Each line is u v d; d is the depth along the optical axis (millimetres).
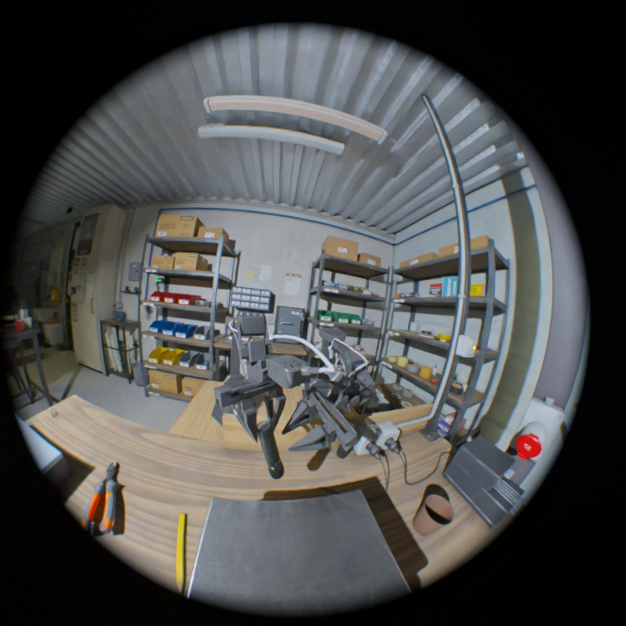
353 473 303
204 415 518
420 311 1518
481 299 627
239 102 441
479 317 850
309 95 455
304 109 498
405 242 1770
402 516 167
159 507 139
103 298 1324
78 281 1104
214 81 316
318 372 160
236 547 88
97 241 1114
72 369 1084
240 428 342
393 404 1279
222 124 632
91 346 1246
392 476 279
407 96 310
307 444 209
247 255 1758
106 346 1321
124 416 950
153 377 1378
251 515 139
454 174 332
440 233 1216
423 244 1468
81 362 1222
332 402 255
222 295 1772
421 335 1180
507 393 532
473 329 897
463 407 637
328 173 1172
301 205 1760
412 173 901
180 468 244
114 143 459
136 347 1572
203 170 1101
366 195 1370
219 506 141
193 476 236
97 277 1184
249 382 220
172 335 1399
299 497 238
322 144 769
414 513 165
